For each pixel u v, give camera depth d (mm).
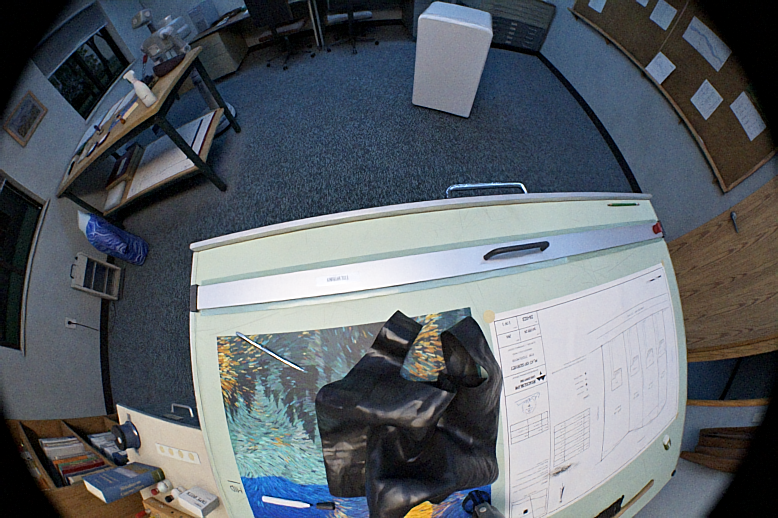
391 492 204
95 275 1067
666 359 301
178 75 804
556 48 1800
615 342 332
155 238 1479
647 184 1331
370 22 2301
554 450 283
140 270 1400
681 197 961
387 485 212
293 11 1868
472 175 1539
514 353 342
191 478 336
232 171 1617
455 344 347
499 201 408
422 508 266
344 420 262
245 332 361
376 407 248
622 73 1115
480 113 1738
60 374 569
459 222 409
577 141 1685
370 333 357
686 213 937
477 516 212
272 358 347
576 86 1814
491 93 1838
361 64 1996
